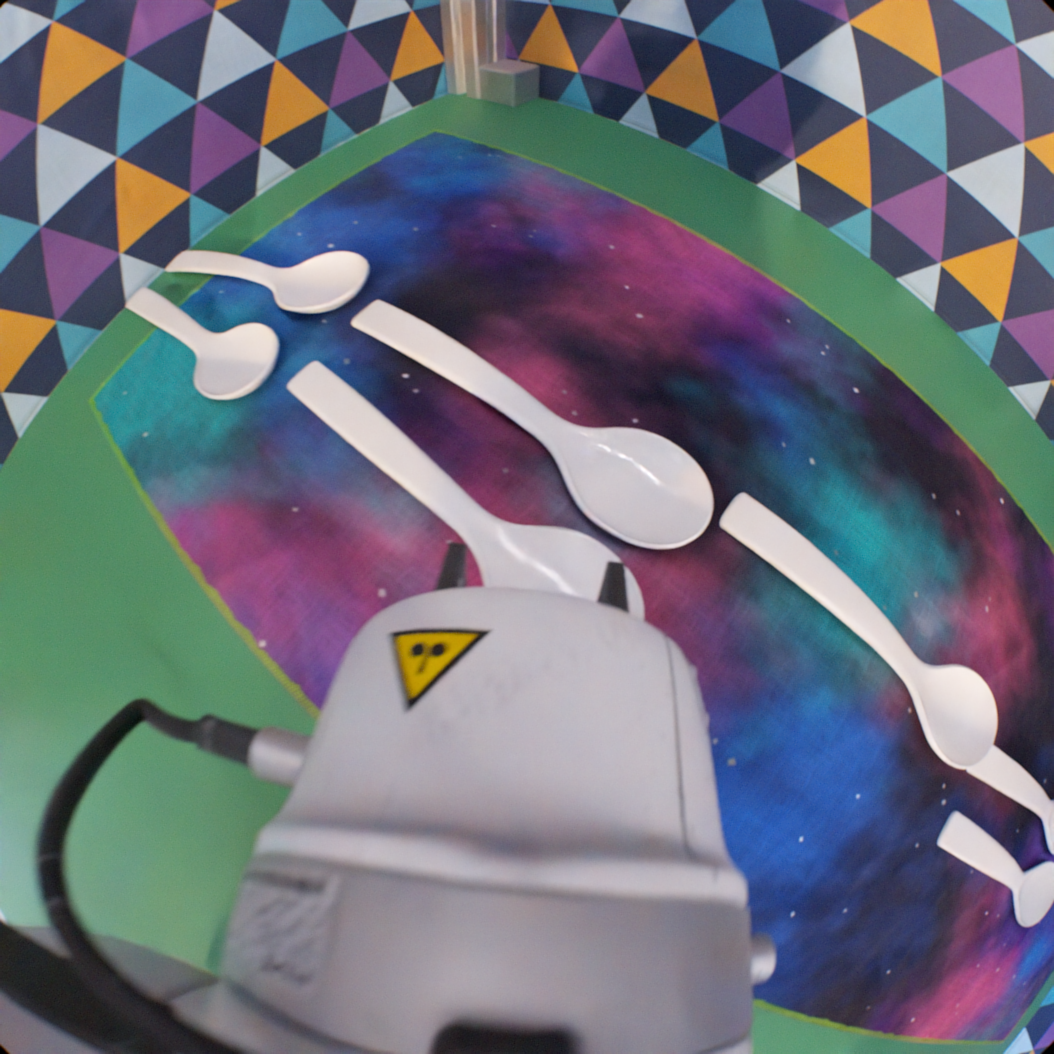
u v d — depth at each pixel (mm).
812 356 220
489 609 81
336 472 195
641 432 189
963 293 214
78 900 118
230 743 74
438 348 203
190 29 119
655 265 237
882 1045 91
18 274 143
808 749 160
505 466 196
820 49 149
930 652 170
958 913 120
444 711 65
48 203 133
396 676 72
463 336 218
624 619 86
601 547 172
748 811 153
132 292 236
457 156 275
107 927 116
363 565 182
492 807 53
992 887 121
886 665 169
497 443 199
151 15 88
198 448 199
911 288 248
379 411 204
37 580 176
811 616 177
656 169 275
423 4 219
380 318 215
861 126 180
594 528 188
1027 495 200
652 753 64
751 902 139
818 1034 106
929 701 159
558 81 293
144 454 198
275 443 199
